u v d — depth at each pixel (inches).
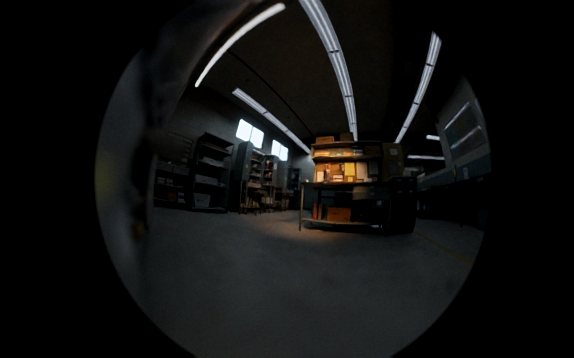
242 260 31.05
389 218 53.00
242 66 70.55
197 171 94.16
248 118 154.76
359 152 84.90
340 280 22.75
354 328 5.70
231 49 46.92
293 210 211.62
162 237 19.77
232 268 24.65
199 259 21.90
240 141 146.18
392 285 12.96
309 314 11.55
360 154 84.35
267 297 16.22
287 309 13.05
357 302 12.41
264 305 13.43
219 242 39.40
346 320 8.24
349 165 94.75
